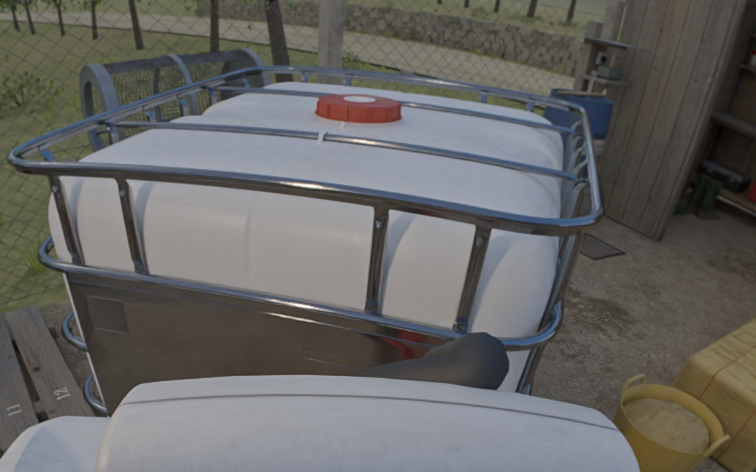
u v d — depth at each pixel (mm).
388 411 63
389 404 64
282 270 925
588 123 1230
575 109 1421
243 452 61
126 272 998
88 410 1994
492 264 818
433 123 1195
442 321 904
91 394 1386
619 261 3260
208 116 1185
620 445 65
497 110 1379
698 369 1930
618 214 3688
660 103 2981
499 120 1283
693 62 2644
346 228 851
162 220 925
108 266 1028
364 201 760
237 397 65
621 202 3618
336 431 61
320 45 2355
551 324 920
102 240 984
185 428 61
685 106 2856
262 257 917
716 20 2366
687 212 4094
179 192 902
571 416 68
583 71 2981
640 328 2702
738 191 4078
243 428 61
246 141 1020
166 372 1157
